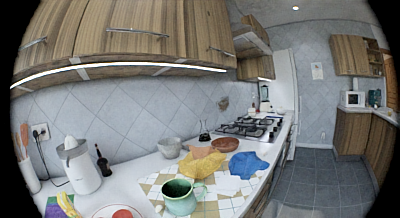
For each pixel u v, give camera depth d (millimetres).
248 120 1181
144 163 542
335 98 1324
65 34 121
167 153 564
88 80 404
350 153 783
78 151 241
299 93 1889
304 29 1493
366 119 561
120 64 358
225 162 523
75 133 348
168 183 288
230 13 874
